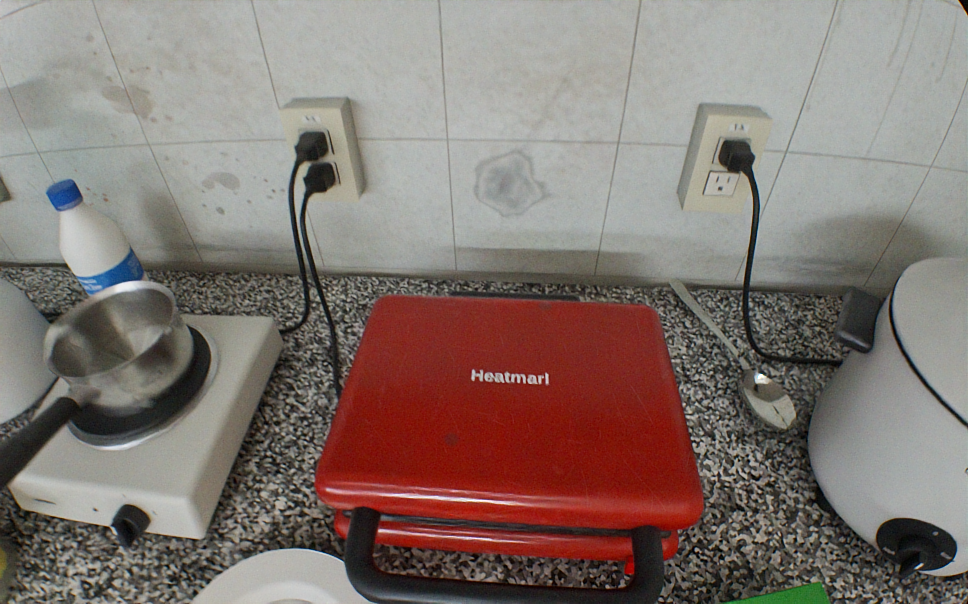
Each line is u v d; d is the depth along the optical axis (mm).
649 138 550
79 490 405
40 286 720
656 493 342
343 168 564
